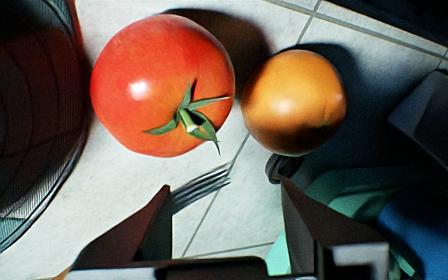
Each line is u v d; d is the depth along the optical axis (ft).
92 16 0.817
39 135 0.874
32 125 0.854
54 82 0.833
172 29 0.788
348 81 1.354
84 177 1.004
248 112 1.059
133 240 0.605
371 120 1.548
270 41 1.093
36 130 0.865
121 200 1.104
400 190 1.878
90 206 1.059
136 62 0.759
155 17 0.817
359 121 1.508
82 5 0.796
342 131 1.482
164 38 0.772
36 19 0.753
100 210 1.083
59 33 0.789
